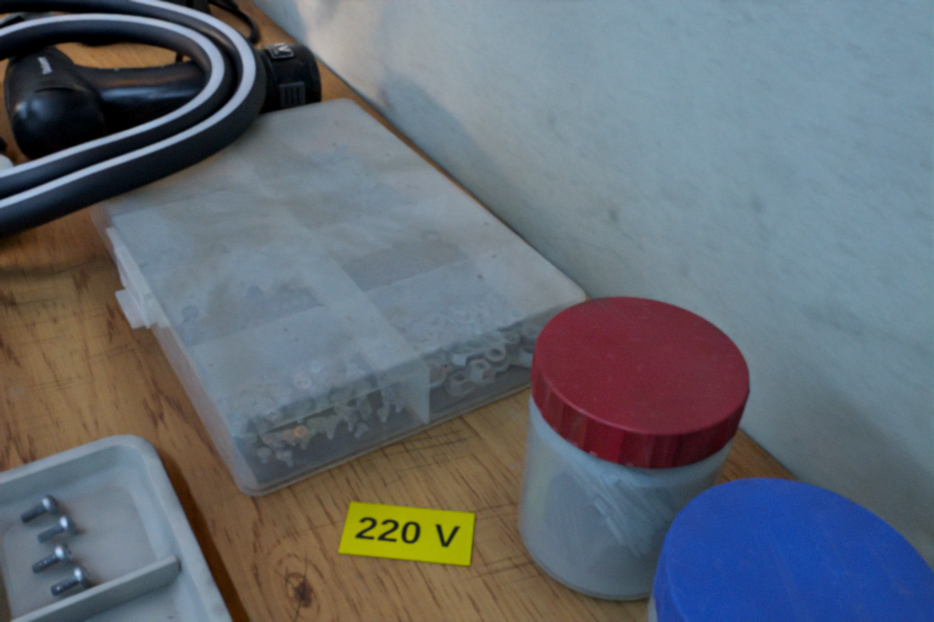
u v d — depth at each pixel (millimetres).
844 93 309
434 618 313
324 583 323
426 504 355
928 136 286
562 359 293
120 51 727
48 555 326
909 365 317
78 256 486
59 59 576
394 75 625
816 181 330
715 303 398
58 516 340
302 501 354
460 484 364
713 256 390
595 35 419
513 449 381
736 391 284
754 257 369
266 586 321
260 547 335
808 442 371
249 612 312
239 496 354
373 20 630
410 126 625
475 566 332
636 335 305
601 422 271
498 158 530
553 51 452
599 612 318
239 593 318
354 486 361
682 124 384
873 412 337
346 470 368
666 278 423
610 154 434
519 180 516
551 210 495
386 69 634
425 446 381
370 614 314
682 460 277
